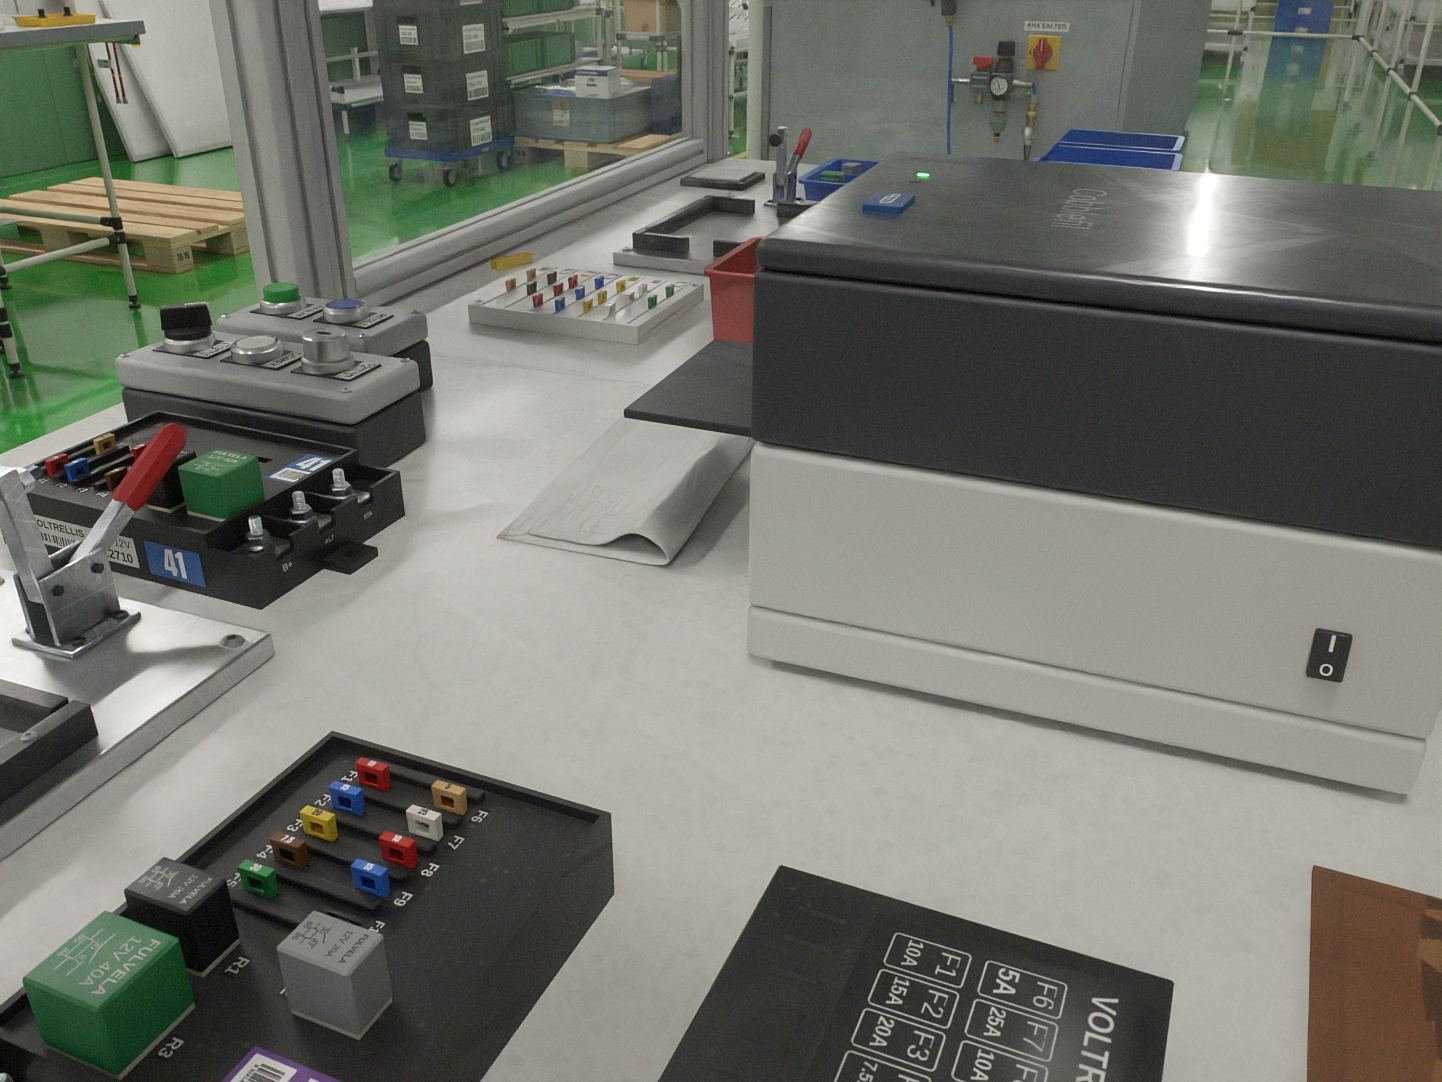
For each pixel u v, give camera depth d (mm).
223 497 574
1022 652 478
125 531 583
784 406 470
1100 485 438
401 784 409
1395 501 405
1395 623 422
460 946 346
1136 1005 322
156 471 546
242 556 560
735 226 1222
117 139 7081
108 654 511
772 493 488
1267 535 425
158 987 310
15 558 494
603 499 671
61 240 4948
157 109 6923
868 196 515
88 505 587
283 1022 321
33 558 495
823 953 337
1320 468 409
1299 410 403
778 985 327
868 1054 307
